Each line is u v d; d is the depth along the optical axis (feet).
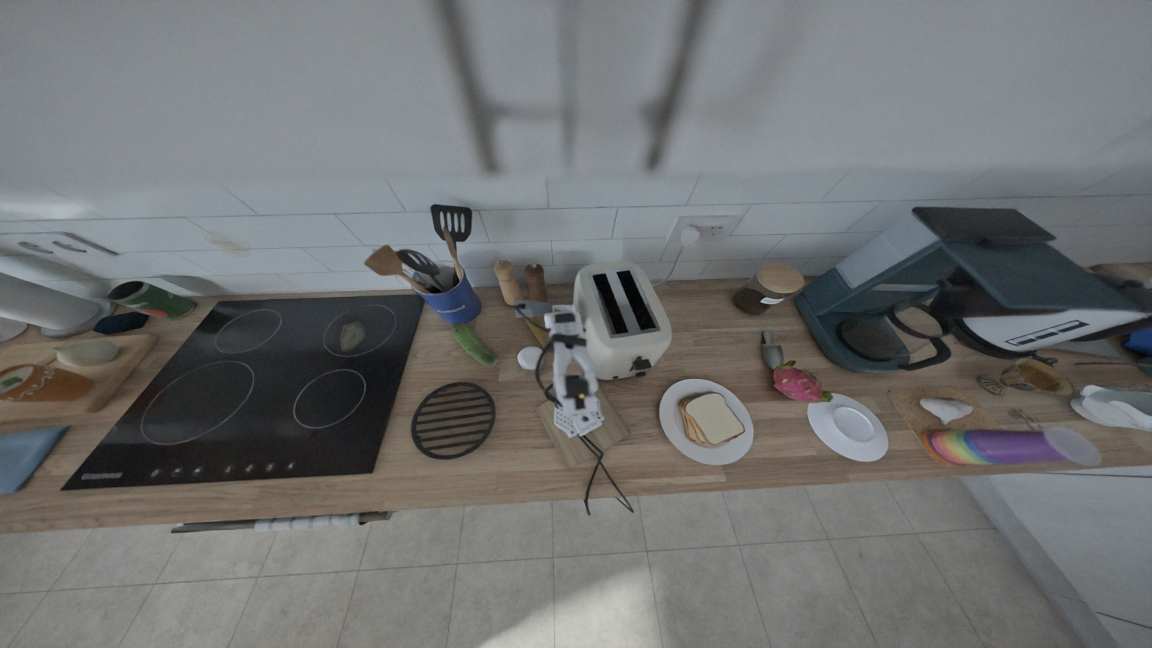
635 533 3.861
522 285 2.694
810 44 0.454
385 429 1.919
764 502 4.077
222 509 1.663
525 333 2.383
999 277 1.405
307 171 0.607
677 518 3.961
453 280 2.257
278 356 2.222
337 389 2.071
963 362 2.254
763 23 0.429
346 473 1.759
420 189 1.712
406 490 1.725
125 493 1.706
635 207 1.920
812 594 3.523
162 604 3.432
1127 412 1.806
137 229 1.883
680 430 1.911
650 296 1.860
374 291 2.638
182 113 0.498
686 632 3.328
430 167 0.612
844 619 3.399
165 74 0.449
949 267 1.752
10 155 0.548
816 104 0.536
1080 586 3.186
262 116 0.509
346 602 3.453
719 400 1.914
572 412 1.267
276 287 2.557
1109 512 2.993
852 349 2.163
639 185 1.763
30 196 1.629
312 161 0.588
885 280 1.867
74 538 3.788
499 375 2.163
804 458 1.843
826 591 3.540
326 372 2.147
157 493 1.707
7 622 3.336
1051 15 0.437
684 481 1.763
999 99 0.543
